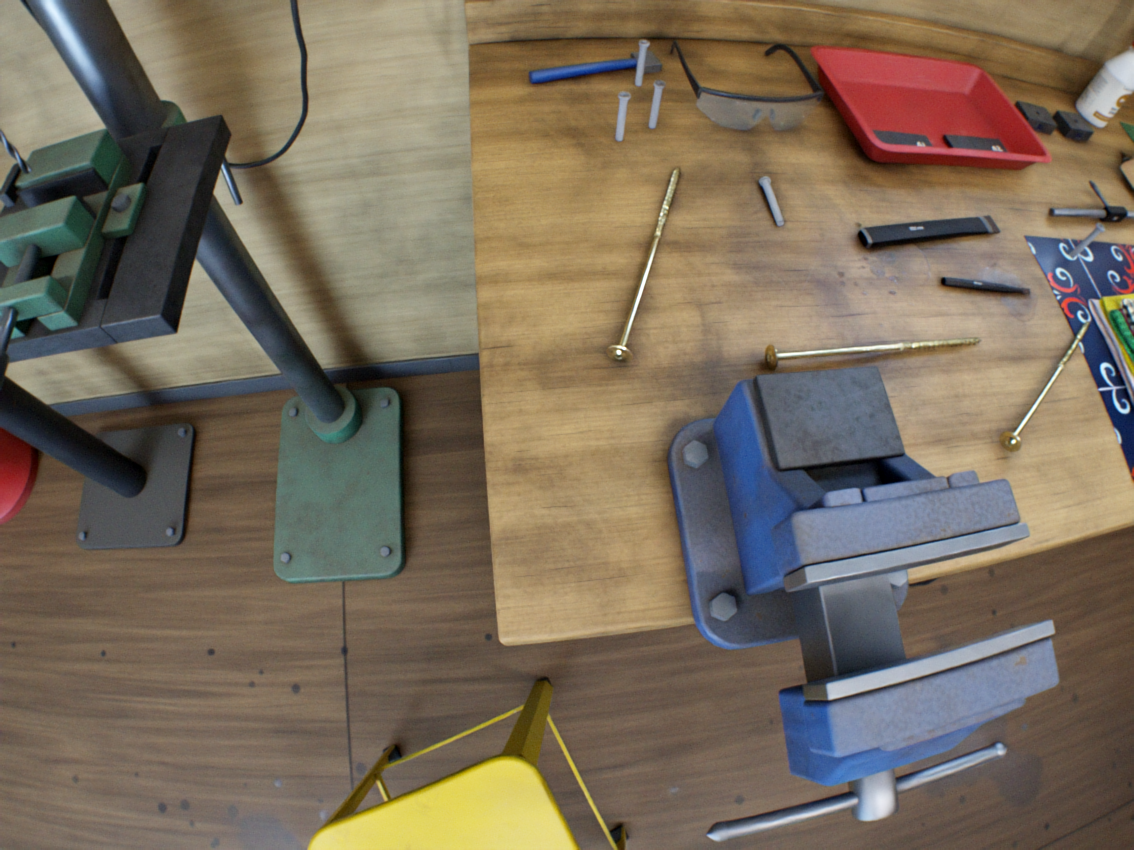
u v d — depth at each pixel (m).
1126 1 0.572
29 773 1.029
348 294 1.151
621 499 0.439
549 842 0.531
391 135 0.814
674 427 0.463
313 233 0.978
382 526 1.272
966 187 0.593
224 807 1.052
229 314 1.147
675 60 0.658
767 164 0.586
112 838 0.994
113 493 1.305
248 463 1.368
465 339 1.358
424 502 1.342
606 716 1.165
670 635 1.233
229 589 1.246
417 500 1.343
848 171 0.589
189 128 0.524
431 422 1.420
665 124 0.605
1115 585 1.256
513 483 0.443
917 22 0.647
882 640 0.318
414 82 0.735
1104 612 1.227
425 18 0.648
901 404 0.475
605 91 0.627
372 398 1.393
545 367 0.482
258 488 1.344
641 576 0.417
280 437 1.350
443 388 1.456
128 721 1.108
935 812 1.059
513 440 0.456
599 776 1.115
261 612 1.229
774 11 0.640
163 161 0.505
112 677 1.145
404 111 0.778
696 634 1.234
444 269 1.121
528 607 0.407
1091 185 0.606
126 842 0.995
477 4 0.613
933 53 0.684
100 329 0.430
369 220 0.971
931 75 0.656
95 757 1.066
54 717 1.092
